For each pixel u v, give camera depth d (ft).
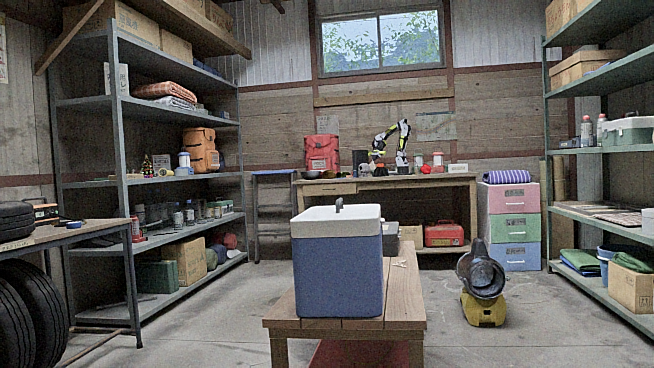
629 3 6.898
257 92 13.177
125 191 7.428
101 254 7.550
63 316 5.418
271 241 13.443
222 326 7.882
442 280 10.121
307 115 12.953
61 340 5.388
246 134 13.327
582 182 11.377
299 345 6.871
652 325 5.924
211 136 11.416
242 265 12.881
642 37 8.067
